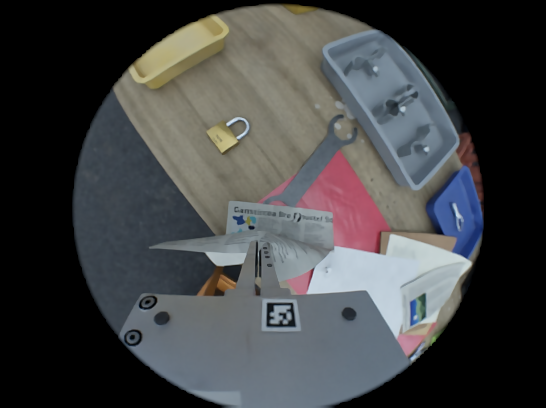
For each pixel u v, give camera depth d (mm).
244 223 340
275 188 354
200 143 328
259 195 350
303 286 369
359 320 71
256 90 342
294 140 358
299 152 361
